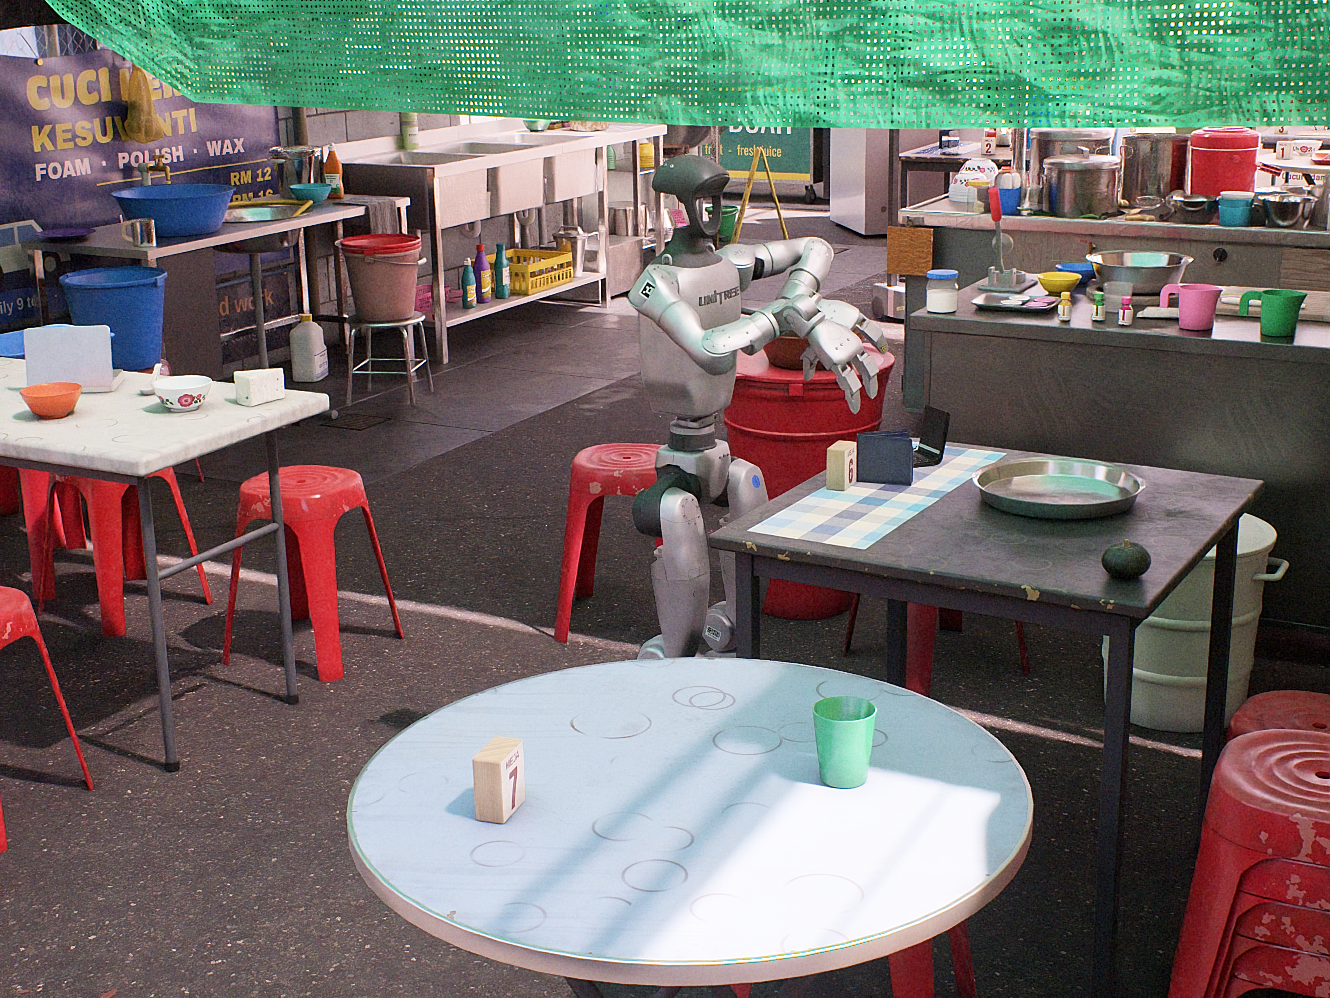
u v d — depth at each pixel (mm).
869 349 4775
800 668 2469
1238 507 3140
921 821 2027
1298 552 4269
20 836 3640
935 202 6661
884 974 3086
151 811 3737
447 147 8492
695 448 3464
